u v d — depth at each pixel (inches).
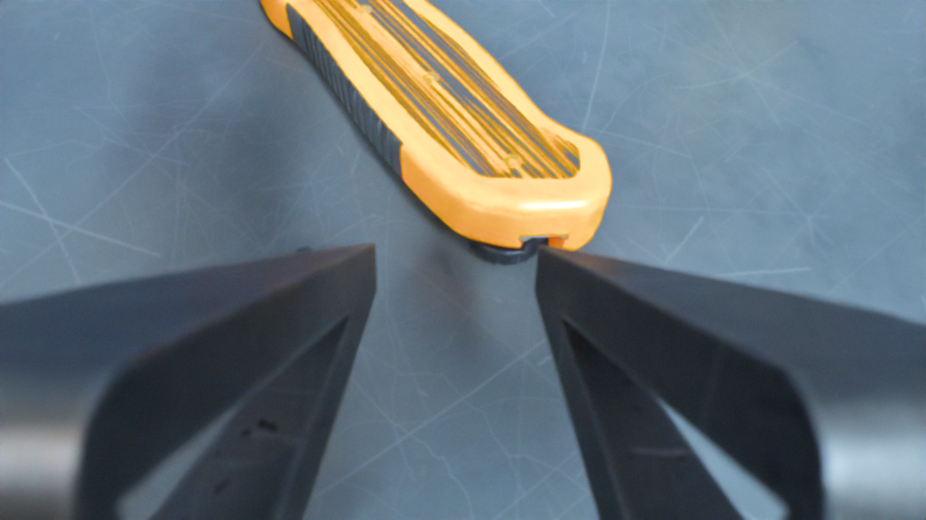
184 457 5.58
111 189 7.02
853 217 7.47
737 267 7.00
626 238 7.11
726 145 7.95
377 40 7.14
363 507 5.46
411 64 6.90
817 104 8.44
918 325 2.00
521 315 6.52
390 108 6.47
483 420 5.92
